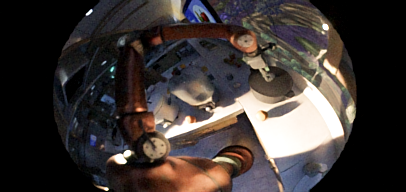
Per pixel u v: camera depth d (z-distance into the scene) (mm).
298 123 312
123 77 172
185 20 1305
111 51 1182
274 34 325
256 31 443
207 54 1235
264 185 495
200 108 601
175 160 234
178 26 201
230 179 246
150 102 608
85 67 449
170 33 221
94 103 3879
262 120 407
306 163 134
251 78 487
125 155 130
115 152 1750
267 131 393
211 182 160
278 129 365
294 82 426
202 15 381
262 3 168
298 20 105
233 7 364
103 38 642
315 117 253
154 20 2167
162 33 206
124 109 159
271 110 446
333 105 125
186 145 1210
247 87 619
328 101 164
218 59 1015
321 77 182
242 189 590
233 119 745
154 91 1324
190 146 1340
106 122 4235
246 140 1127
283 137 324
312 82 262
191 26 207
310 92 303
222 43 1283
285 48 332
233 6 352
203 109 616
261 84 430
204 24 204
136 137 154
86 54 455
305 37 149
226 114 577
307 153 174
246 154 855
